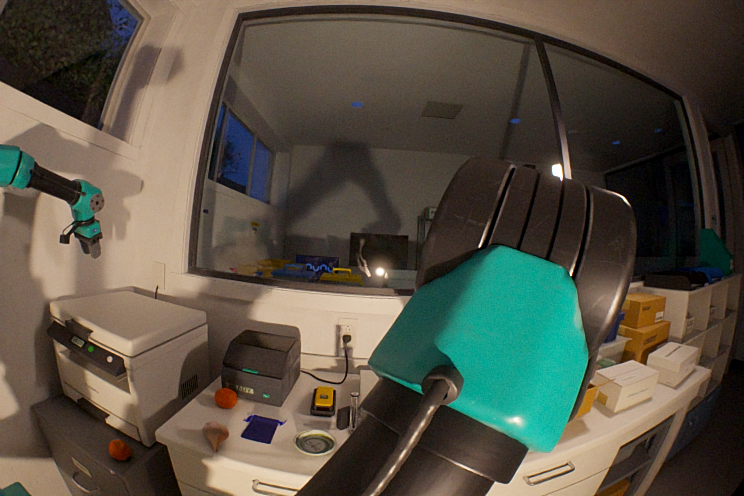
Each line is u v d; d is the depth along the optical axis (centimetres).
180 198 103.0
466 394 6.8
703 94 89.6
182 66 114.1
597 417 40.3
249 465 37.8
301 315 95.5
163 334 62.8
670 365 38.6
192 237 104.8
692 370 34.5
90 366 51.1
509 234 10.7
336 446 48.0
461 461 5.8
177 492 45.1
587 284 8.2
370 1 113.1
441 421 7.0
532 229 10.2
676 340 52.1
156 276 99.6
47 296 53.9
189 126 107.3
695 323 55.0
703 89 85.4
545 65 106.7
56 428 32.5
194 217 105.9
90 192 51.4
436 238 12.5
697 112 93.6
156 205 104.7
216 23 116.8
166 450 48.7
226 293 96.8
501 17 107.9
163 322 67.9
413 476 6.1
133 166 100.1
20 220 45.6
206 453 38.3
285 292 95.7
